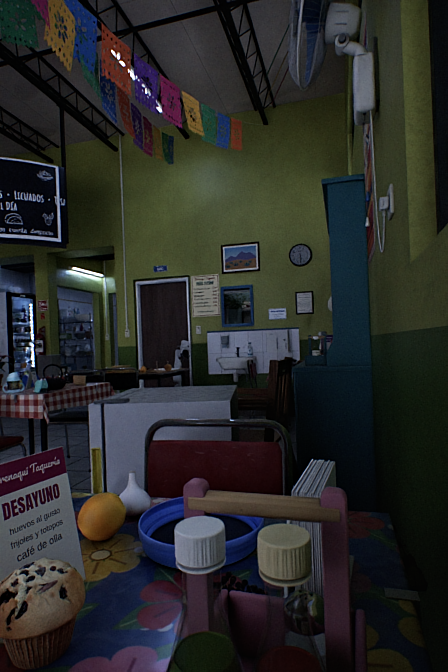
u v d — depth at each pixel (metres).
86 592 0.486
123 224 6.345
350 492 2.340
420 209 0.938
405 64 0.943
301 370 2.395
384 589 0.468
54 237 4.991
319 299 5.597
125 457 1.321
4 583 0.383
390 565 0.520
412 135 0.940
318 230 5.591
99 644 0.400
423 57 0.933
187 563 0.230
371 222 1.921
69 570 0.407
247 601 0.366
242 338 5.874
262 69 4.914
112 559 0.560
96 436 1.327
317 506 0.261
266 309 5.788
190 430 1.306
